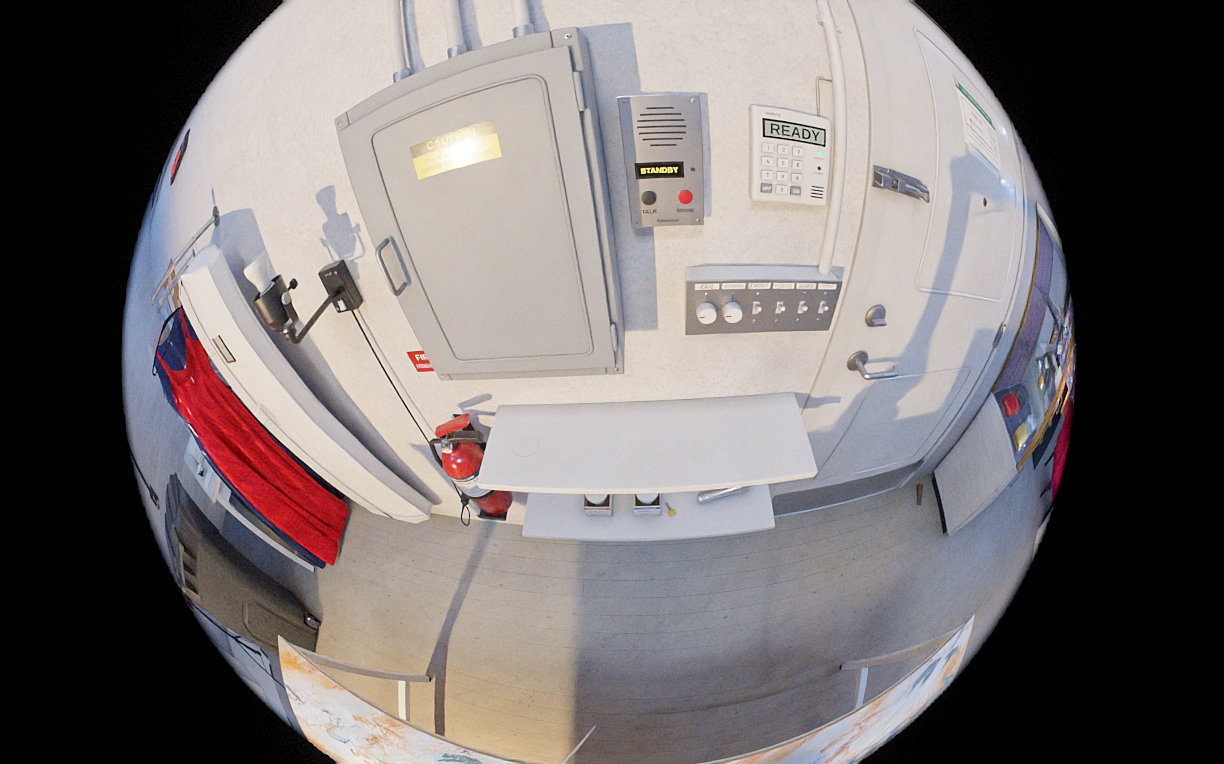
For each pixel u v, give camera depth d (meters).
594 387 0.836
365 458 1.025
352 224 0.551
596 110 0.396
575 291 0.500
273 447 1.093
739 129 0.422
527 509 1.039
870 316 0.614
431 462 1.190
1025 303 0.403
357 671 0.563
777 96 0.368
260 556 1.245
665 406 0.838
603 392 0.846
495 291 0.506
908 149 0.345
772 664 0.886
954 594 0.610
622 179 0.503
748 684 0.844
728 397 0.830
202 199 0.357
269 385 0.664
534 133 0.346
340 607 1.150
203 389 0.654
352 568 1.350
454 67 0.282
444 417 0.972
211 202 0.390
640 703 0.874
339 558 1.384
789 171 0.432
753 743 0.556
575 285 0.493
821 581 1.108
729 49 0.327
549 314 0.531
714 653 1.001
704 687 0.886
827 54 0.279
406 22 0.272
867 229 0.482
